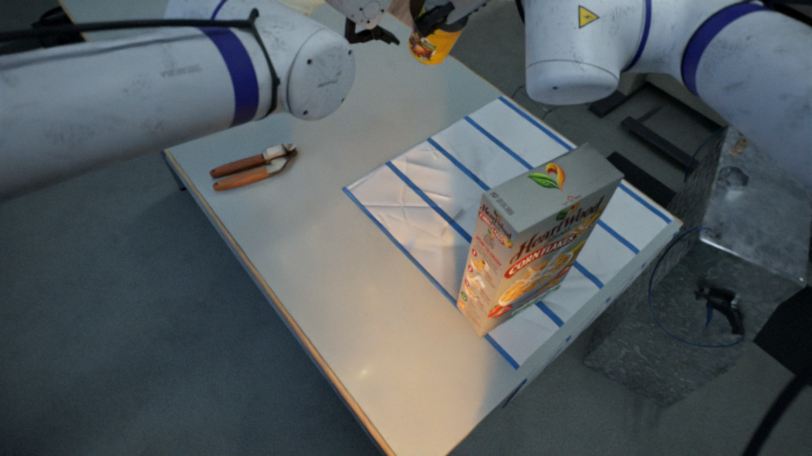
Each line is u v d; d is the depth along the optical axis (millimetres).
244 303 1803
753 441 248
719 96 420
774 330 1821
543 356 798
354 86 1191
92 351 1665
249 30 441
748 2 435
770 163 1192
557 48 482
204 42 405
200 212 2044
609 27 479
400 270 885
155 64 370
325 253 900
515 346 805
